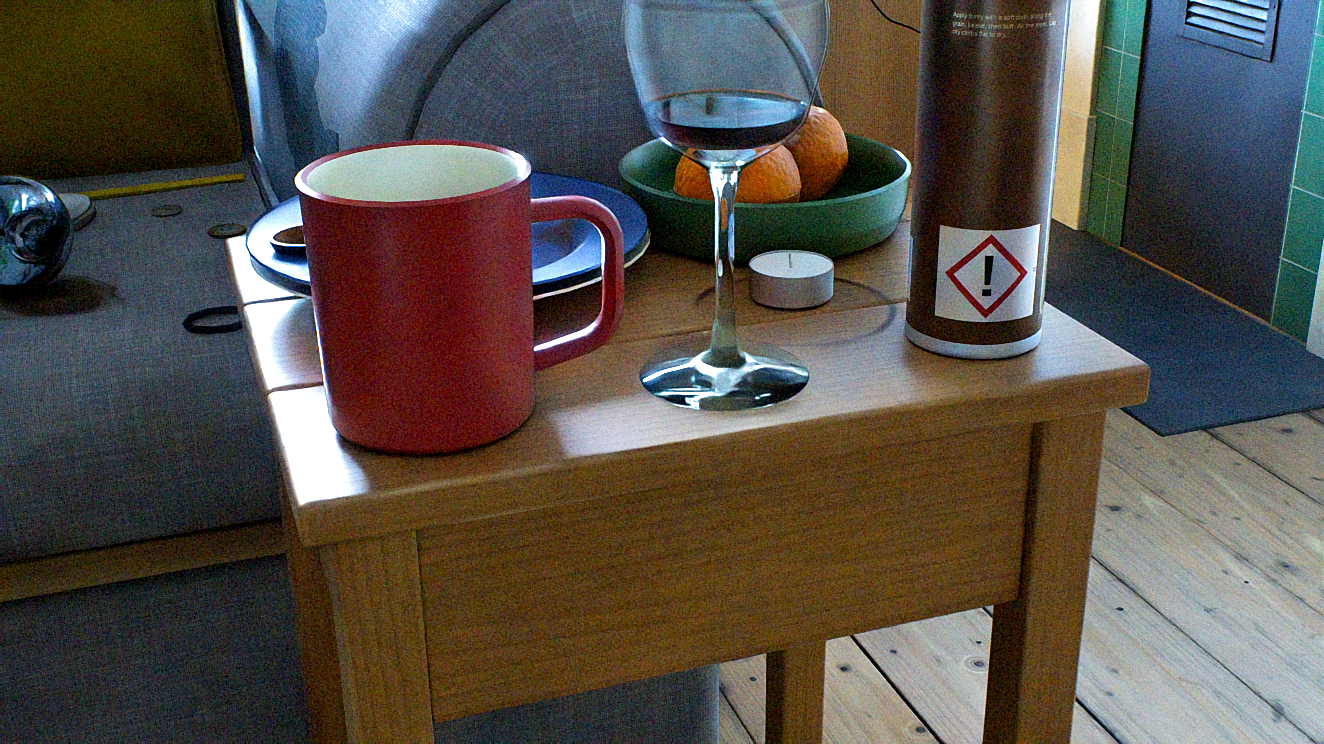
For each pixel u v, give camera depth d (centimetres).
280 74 118.9
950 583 65.4
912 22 279.5
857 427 58.7
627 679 61.7
